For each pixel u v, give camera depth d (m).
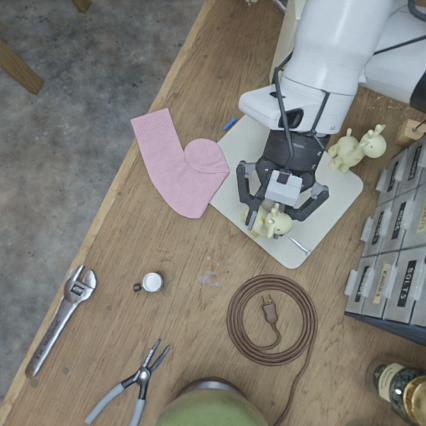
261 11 0.687
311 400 0.512
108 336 0.535
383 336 0.534
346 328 0.537
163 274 0.559
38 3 1.791
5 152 1.582
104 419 0.506
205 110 0.632
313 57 0.334
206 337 0.535
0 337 1.381
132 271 0.560
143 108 1.635
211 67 0.655
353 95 0.361
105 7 1.783
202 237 0.574
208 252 0.568
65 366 0.524
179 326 0.539
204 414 0.336
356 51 0.320
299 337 0.532
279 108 0.333
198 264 0.563
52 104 1.643
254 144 0.610
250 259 0.565
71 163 1.567
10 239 1.480
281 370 0.523
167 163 0.603
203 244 0.571
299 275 0.558
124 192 0.593
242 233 0.575
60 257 1.461
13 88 1.665
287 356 0.522
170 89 0.643
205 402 0.354
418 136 0.584
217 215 0.583
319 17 0.316
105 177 1.550
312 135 0.358
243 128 0.618
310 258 0.565
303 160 0.392
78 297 0.537
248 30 0.676
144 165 0.606
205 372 0.522
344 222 0.580
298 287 0.549
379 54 0.351
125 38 1.735
